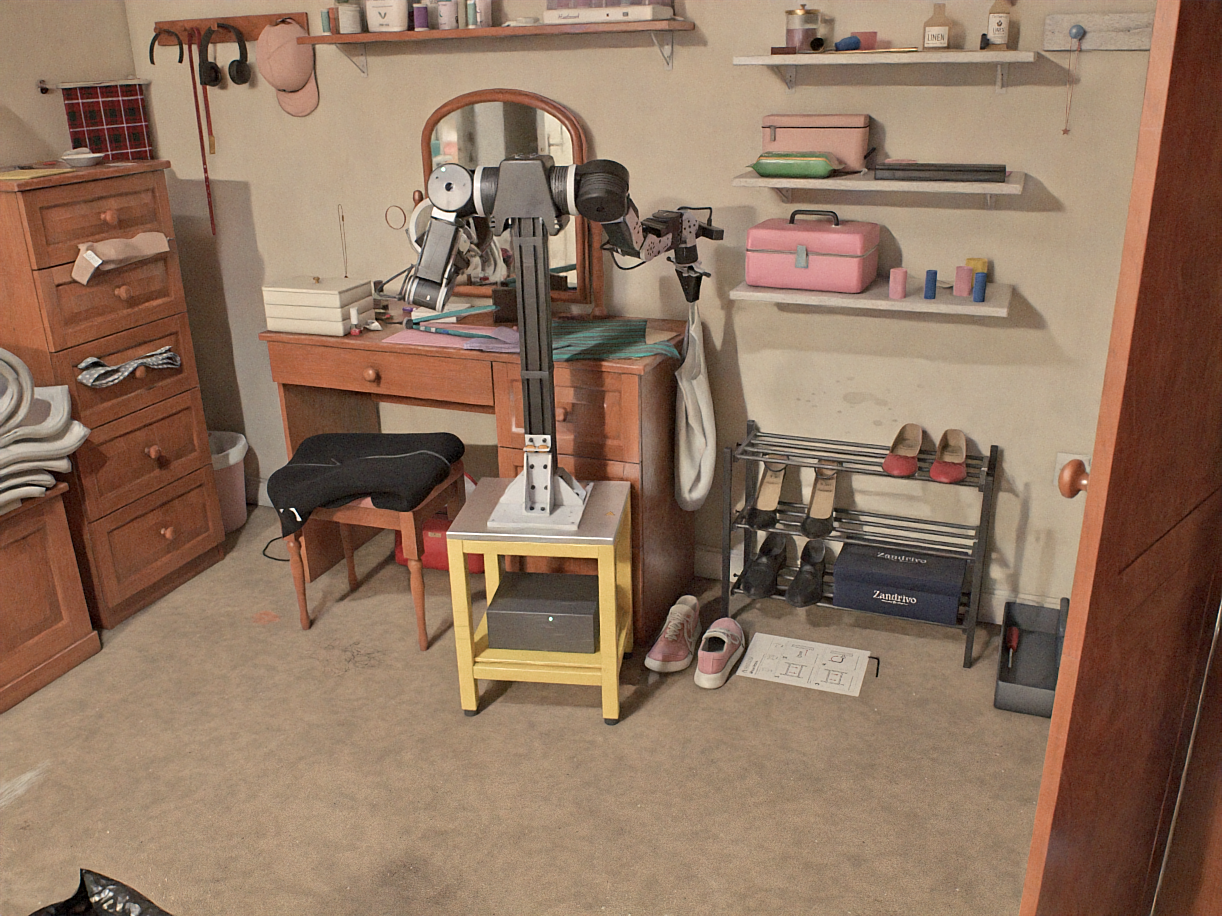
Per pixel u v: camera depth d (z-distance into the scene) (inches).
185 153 128.26
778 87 99.09
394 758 90.27
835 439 109.03
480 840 80.49
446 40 110.19
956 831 79.87
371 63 114.43
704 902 73.95
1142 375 35.73
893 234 99.73
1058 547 103.95
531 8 105.53
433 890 75.68
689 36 100.58
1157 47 31.19
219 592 119.50
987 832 79.64
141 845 80.60
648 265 110.30
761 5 97.11
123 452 110.00
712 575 119.61
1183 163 33.68
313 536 120.59
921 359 102.79
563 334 104.67
